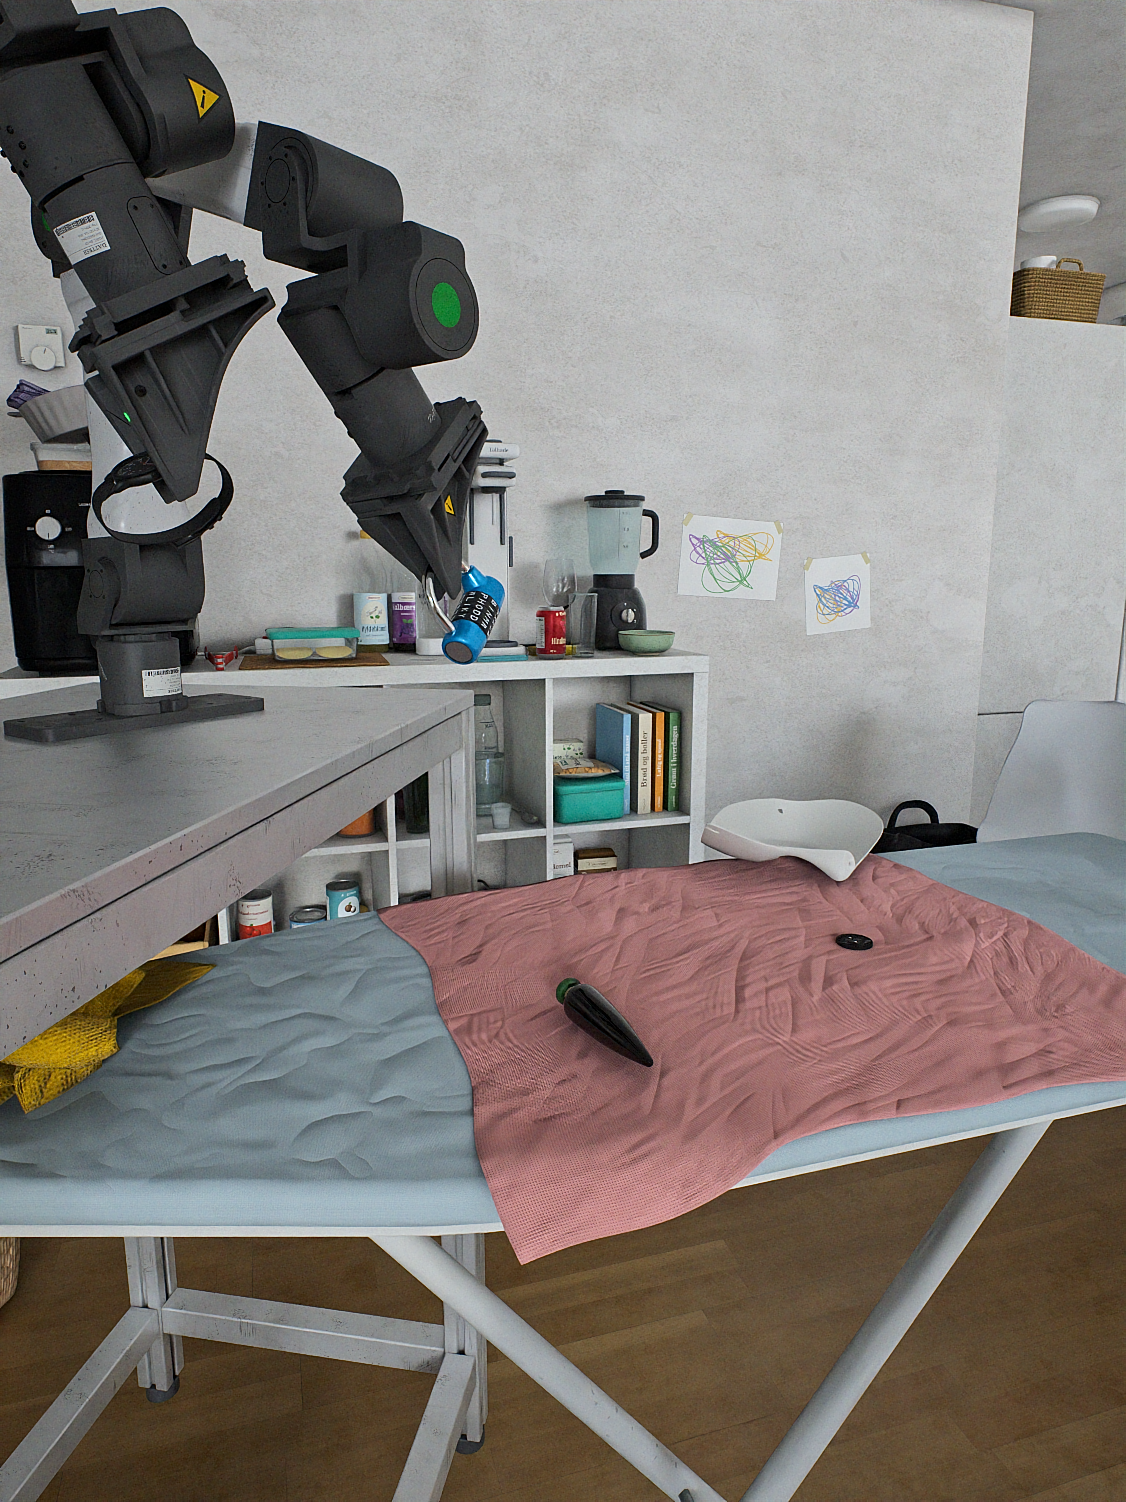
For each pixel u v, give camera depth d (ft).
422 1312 4.881
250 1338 3.772
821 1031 1.801
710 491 8.302
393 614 7.452
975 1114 1.589
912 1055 1.718
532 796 7.344
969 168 8.488
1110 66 9.338
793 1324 4.796
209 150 1.781
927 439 8.849
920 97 8.233
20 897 1.227
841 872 2.612
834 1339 4.703
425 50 7.023
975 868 2.776
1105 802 7.284
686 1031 1.807
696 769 7.301
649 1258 5.255
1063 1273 5.135
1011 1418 4.266
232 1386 4.445
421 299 1.714
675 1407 4.327
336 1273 5.151
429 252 1.718
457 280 1.781
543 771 7.011
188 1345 4.679
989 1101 1.566
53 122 1.548
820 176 8.092
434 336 1.749
